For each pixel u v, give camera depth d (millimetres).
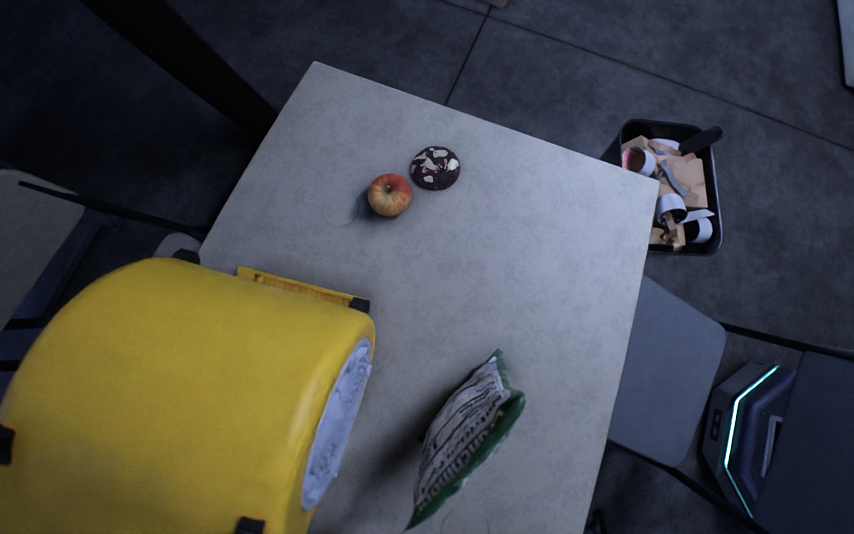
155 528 252
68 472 247
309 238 623
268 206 632
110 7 624
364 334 423
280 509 265
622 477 1141
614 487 1127
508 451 544
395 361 572
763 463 984
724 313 1389
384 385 556
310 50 1577
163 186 1287
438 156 687
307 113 705
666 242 1002
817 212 1606
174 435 267
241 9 1609
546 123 1593
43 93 1338
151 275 367
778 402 1060
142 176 1288
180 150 1345
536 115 1601
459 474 341
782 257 1504
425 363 576
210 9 1588
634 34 1840
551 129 1586
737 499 1041
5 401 251
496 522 504
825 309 1442
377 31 1655
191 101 1422
